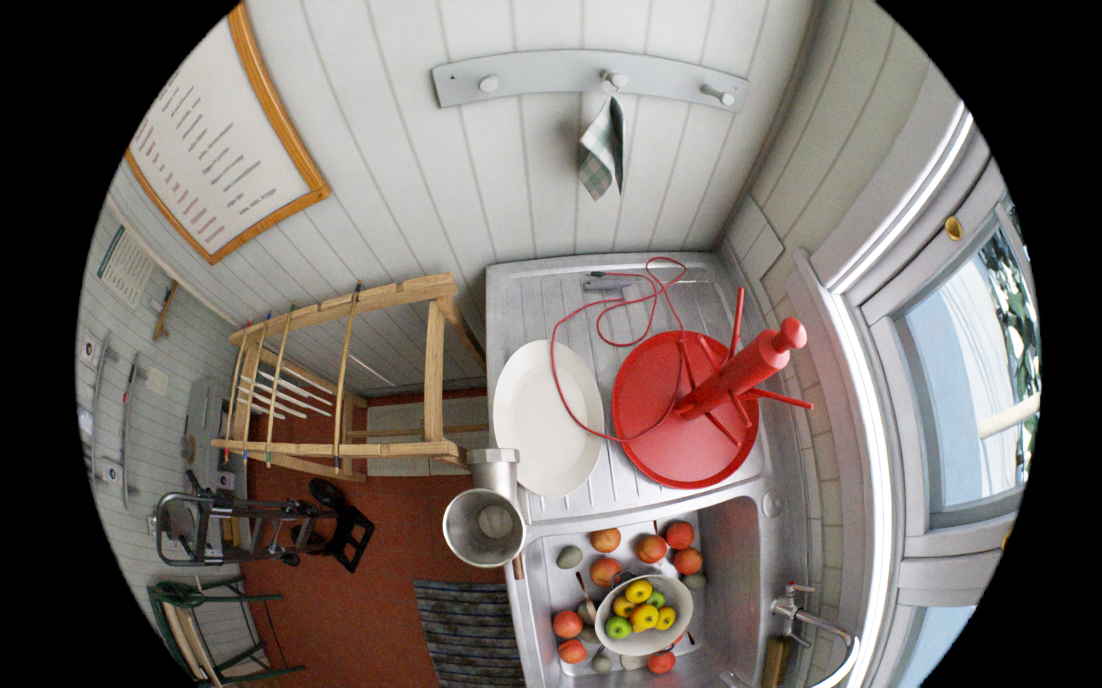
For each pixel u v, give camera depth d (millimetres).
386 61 224
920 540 157
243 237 382
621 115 322
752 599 450
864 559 233
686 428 569
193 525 603
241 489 1121
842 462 348
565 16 211
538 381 606
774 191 452
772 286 545
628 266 714
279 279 572
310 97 220
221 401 1068
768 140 391
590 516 519
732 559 566
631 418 580
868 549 232
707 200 571
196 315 1048
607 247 719
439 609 1103
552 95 345
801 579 389
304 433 1424
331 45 154
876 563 206
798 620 348
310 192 382
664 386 601
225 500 497
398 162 410
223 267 435
